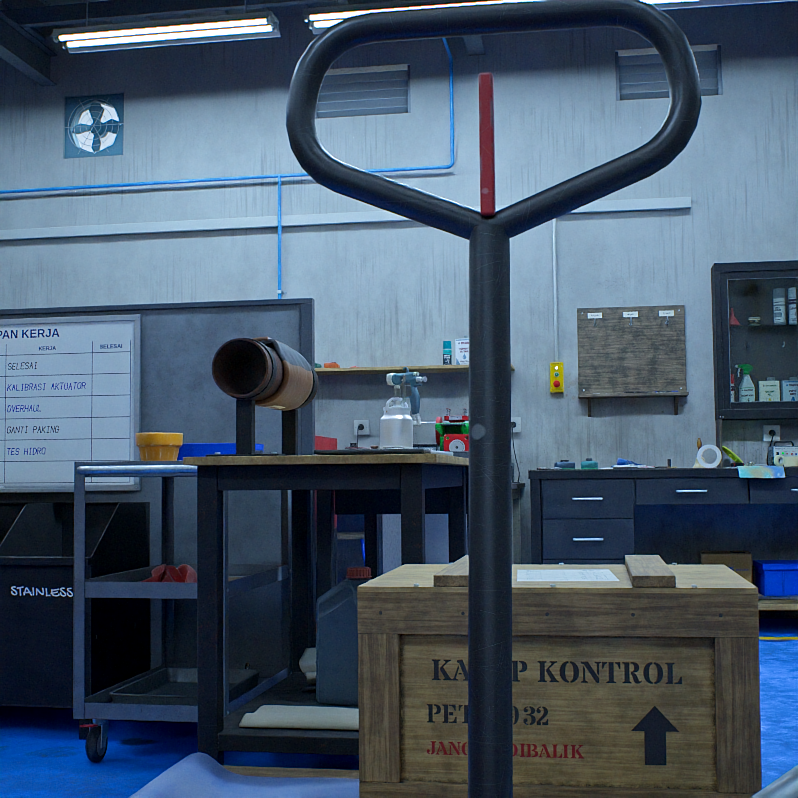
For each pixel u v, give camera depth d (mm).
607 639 1916
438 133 6810
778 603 5662
